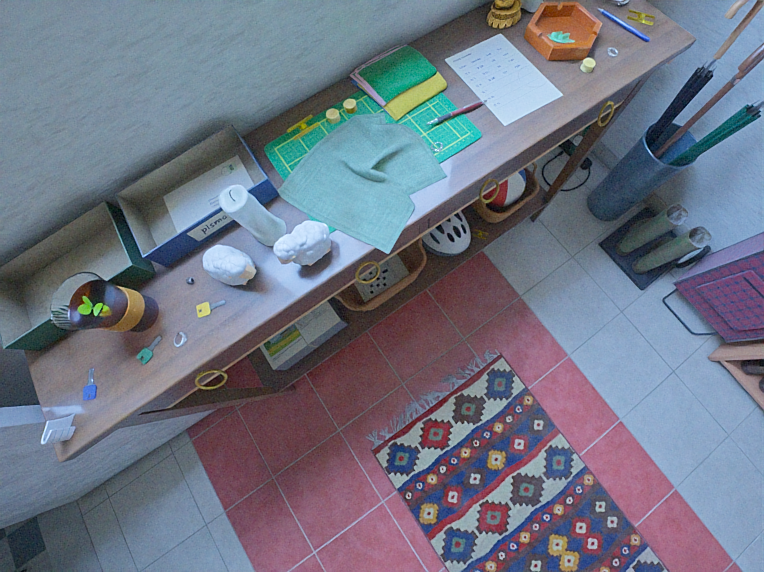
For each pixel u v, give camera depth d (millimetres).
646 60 612
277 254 451
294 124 595
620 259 1408
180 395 594
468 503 1165
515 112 584
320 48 550
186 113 502
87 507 1204
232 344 486
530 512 1149
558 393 1267
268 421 1277
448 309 1378
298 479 1214
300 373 1140
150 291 513
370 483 1202
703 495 1142
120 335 494
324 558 1135
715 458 1175
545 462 1194
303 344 1059
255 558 1141
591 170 1543
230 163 570
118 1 351
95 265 527
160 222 545
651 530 1119
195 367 476
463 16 661
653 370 1276
